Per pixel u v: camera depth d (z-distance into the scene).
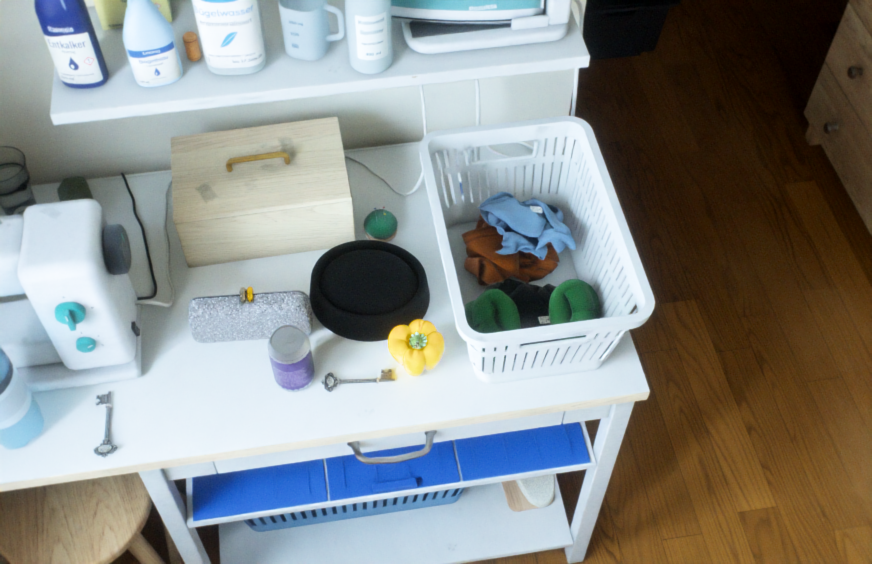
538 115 2.001
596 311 1.651
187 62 1.554
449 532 2.151
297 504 1.789
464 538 2.143
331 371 1.650
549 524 2.162
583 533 2.102
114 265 1.476
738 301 2.672
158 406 1.611
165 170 1.922
